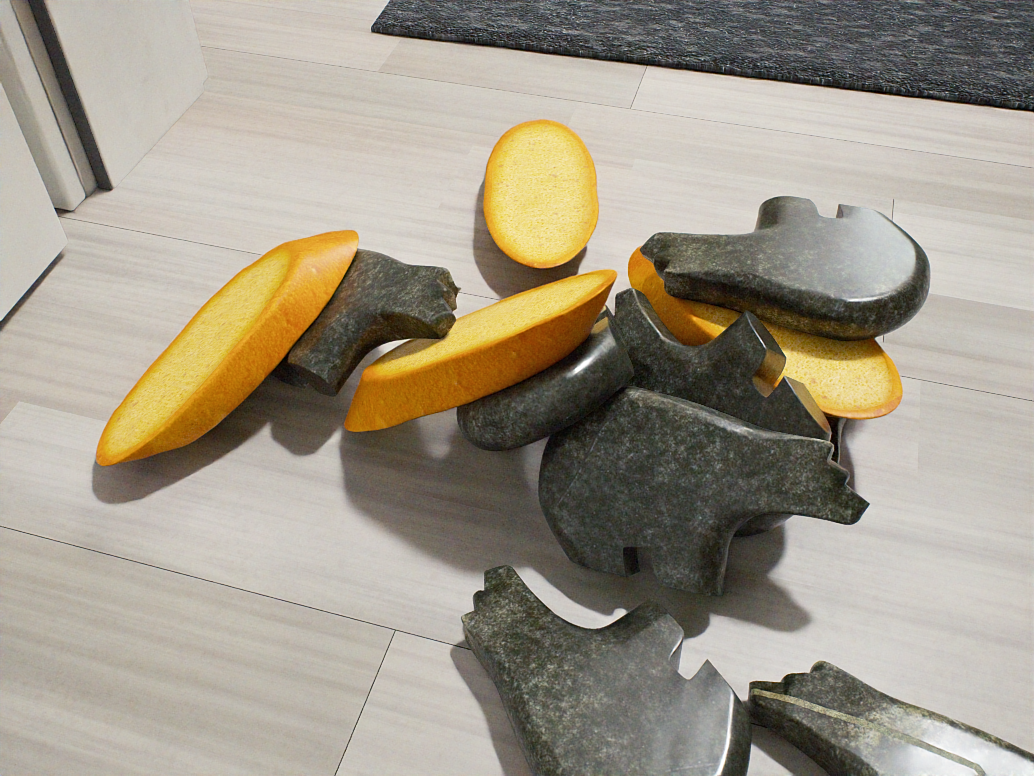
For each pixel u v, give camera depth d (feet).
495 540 1.406
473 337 1.326
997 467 1.480
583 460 1.322
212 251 1.834
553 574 1.368
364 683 1.265
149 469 1.498
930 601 1.333
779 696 1.191
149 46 1.980
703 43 2.278
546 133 1.953
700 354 1.402
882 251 1.469
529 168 1.876
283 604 1.342
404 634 1.310
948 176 1.957
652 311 1.500
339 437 1.535
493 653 1.219
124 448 1.438
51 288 1.772
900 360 1.628
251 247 1.840
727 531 1.271
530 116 2.116
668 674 1.182
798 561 1.377
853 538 1.401
